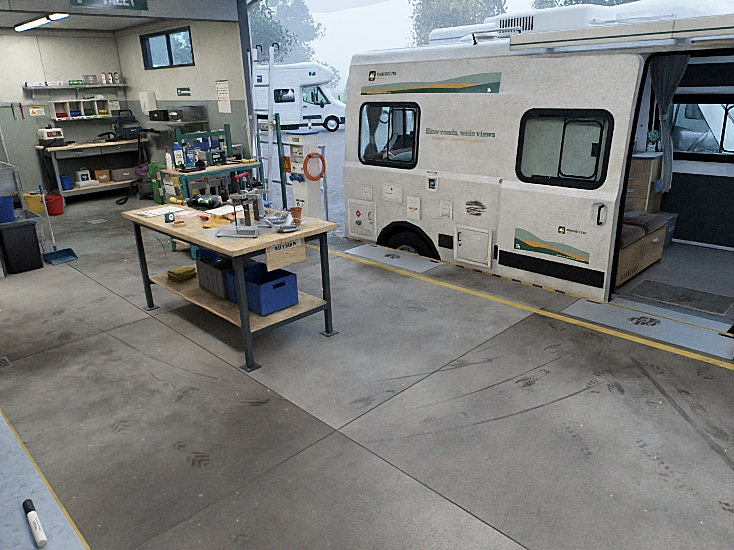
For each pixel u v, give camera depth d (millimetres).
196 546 2140
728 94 4975
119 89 9201
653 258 4879
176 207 4285
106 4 5457
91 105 8917
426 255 5626
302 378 3321
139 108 9032
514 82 4460
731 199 5195
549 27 4826
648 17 4209
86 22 7785
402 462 2562
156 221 3881
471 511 2259
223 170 5696
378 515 2257
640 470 2453
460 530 2167
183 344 3818
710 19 3403
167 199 5690
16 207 8514
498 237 4806
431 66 5157
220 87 7123
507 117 4645
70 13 5261
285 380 3306
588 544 2080
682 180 5452
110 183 8928
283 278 3625
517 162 4545
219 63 7004
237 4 6415
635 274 4726
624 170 4008
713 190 5282
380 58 5619
